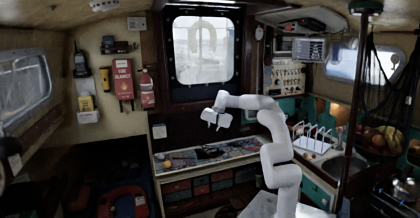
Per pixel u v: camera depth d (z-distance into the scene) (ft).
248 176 5.816
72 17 2.939
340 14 3.974
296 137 5.840
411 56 3.231
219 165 4.887
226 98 4.484
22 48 2.410
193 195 5.233
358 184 3.924
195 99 5.539
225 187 5.549
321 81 6.292
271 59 5.912
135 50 4.578
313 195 4.553
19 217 2.840
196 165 4.805
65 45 3.951
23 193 3.060
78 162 6.372
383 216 3.678
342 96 5.713
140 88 4.581
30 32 2.462
